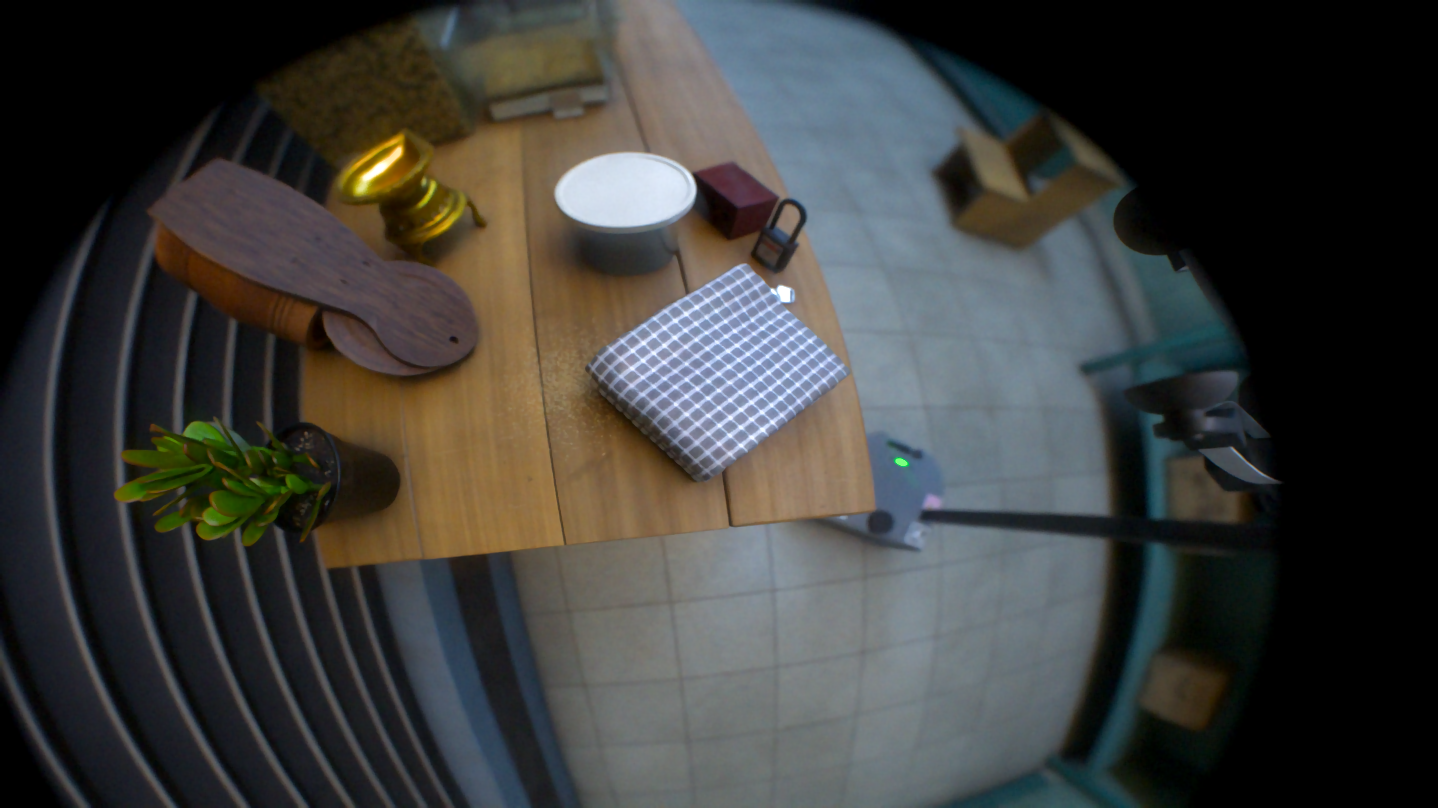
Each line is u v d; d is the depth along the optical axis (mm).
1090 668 955
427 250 302
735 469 316
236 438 192
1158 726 732
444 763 625
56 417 127
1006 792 982
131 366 188
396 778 495
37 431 115
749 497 318
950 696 1000
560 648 1041
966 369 873
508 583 966
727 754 1060
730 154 269
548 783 904
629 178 209
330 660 451
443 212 242
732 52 703
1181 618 691
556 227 294
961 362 871
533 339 311
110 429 181
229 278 166
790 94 739
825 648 1001
